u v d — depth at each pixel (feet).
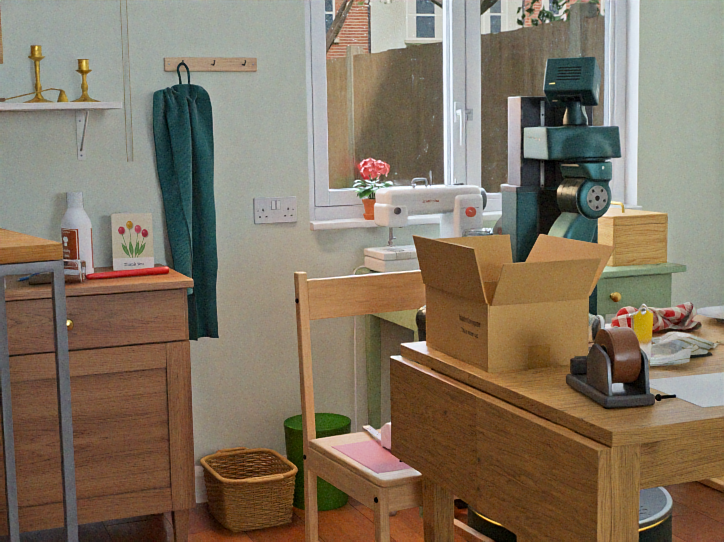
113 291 10.340
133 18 11.585
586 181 9.143
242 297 12.345
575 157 9.102
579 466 5.936
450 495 8.123
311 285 9.288
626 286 12.342
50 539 11.346
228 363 12.368
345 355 12.878
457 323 7.577
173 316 10.628
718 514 11.714
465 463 7.161
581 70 9.086
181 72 11.828
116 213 11.411
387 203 12.142
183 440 10.790
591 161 9.107
